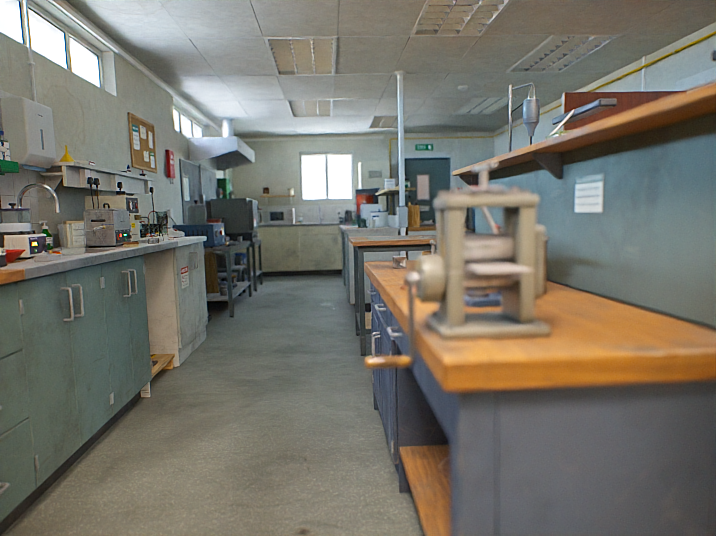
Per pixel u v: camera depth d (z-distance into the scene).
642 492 1.003
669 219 1.268
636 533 1.011
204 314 4.636
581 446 0.985
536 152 1.821
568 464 0.988
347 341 4.508
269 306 6.357
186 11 3.787
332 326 5.128
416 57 5.056
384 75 5.690
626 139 1.438
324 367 3.758
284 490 2.089
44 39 3.465
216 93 6.312
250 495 2.058
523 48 4.861
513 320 1.155
